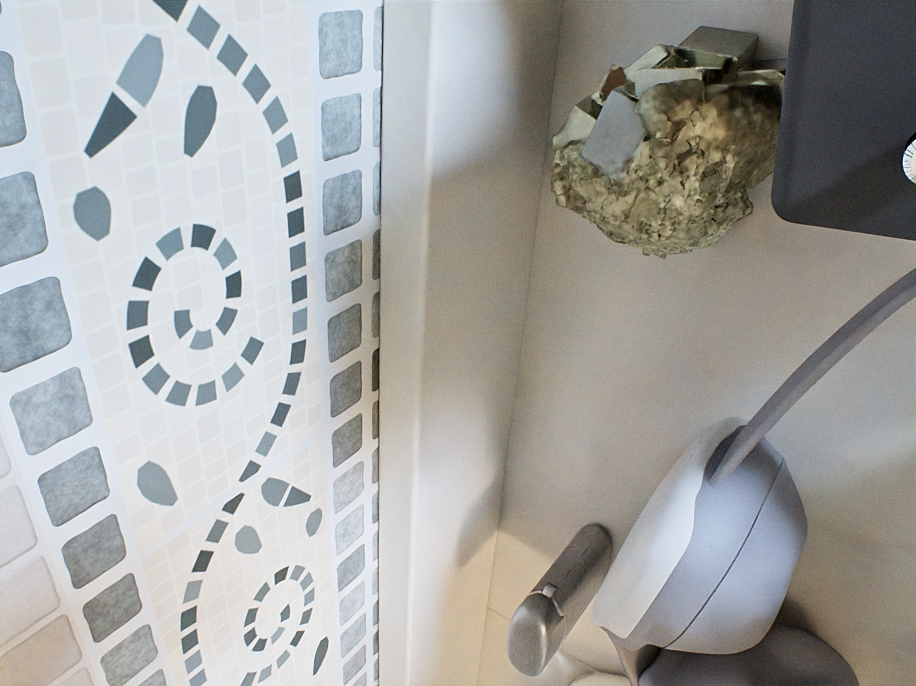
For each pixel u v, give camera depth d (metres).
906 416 0.212
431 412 0.245
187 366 0.171
